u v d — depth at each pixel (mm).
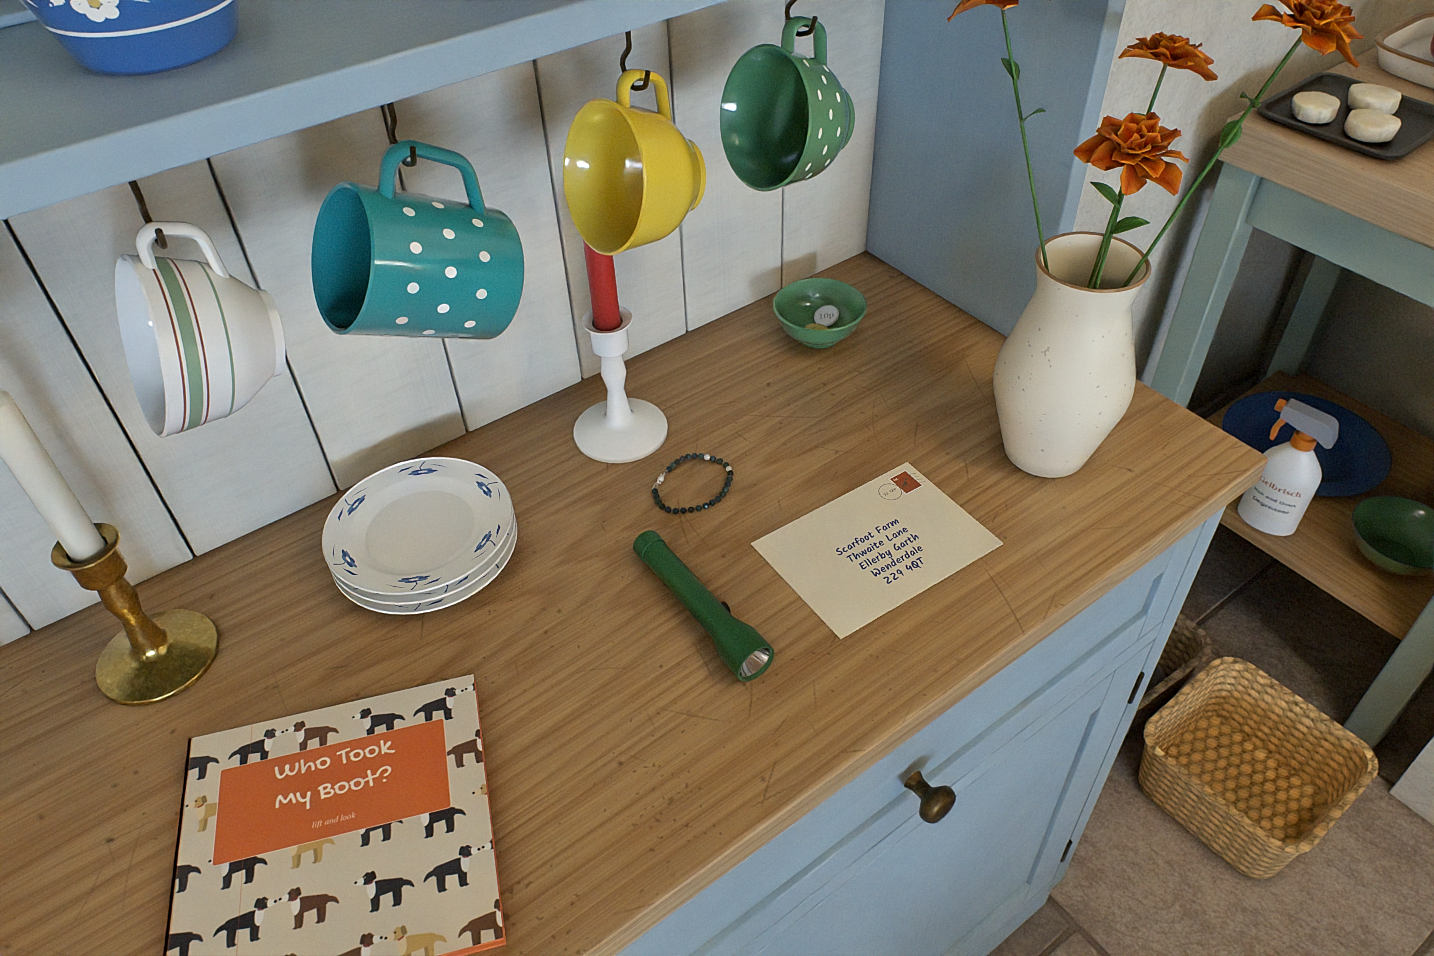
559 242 879
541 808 670
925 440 913
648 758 695
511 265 592
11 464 616
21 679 753
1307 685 1758
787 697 726
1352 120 1316
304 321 778
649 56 832
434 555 789
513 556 827
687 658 752
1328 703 1732
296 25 521
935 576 800
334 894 624
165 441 763
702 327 1040
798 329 976
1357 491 1720
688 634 767
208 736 704
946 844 1009
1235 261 1511
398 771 682
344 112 492
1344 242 1356
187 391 503
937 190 1005
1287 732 1617
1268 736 1648
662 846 650
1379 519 1664
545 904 626
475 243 577
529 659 755
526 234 855
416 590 755
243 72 481
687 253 975
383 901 620
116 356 708
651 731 709
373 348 827
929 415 936
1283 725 1618
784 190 1008
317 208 736
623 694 731
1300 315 1899
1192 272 1541
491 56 521
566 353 953
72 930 621
